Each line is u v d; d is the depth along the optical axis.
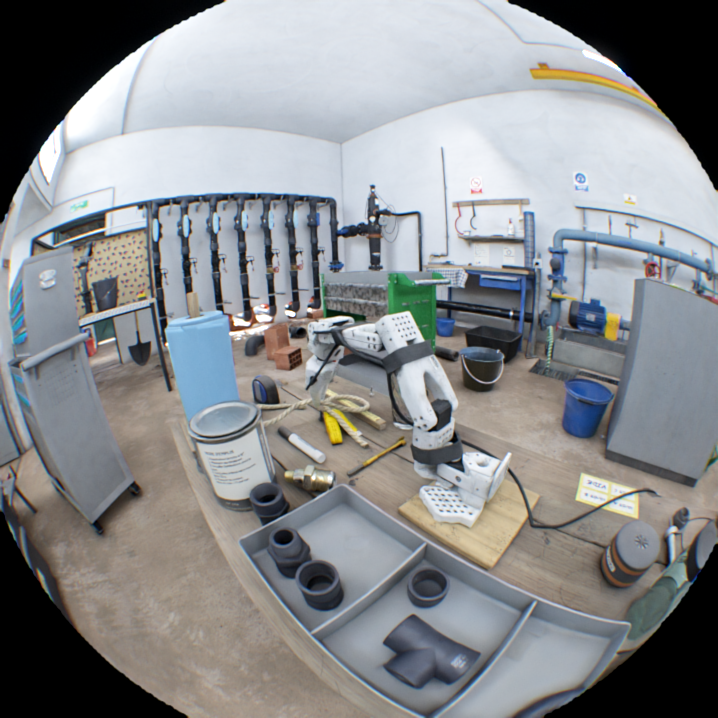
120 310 1.540
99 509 0.657
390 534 0.305
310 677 0.366
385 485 0.403
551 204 2.323
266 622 0.519
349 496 0.351
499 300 3.203
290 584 0.241
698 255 1.084
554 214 2.344
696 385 0.578
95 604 0.307
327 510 0.346
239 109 2.396
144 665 0.191
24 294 0.350
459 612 0.199
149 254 1.611
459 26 0.898
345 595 0.231
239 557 0.270
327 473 0.385
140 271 2.278
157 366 2.642
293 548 0.239
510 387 1.879
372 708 0.101
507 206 2.718
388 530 0.306
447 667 0.121
